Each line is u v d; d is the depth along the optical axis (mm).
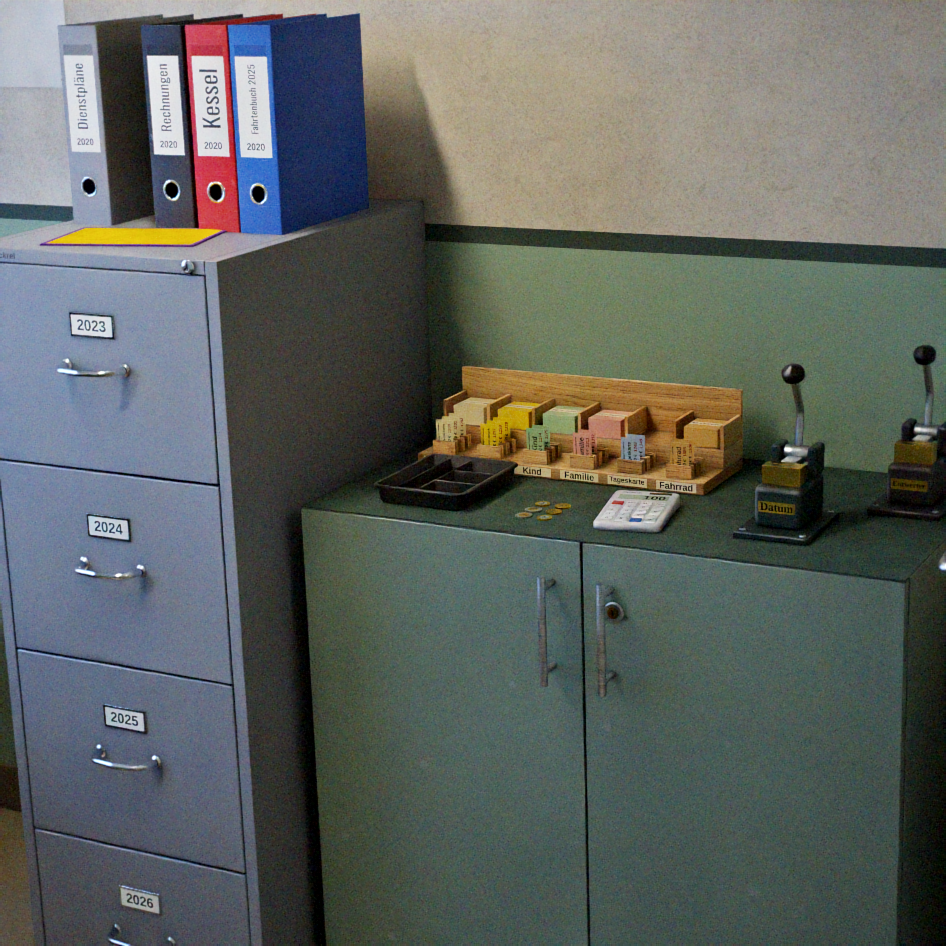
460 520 3066
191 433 3076
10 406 3228
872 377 3215
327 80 3273
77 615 3274
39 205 3896
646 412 3336
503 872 3162
